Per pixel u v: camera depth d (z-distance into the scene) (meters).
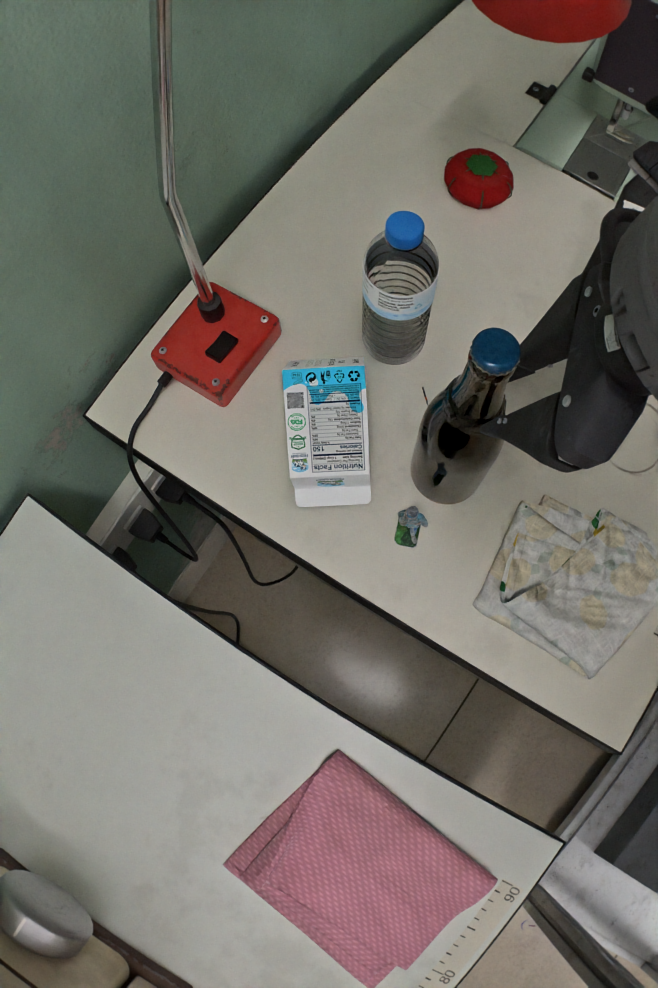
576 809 1.088
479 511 0.587
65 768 0.537
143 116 0.472
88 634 0.568
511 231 0.661
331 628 1.312
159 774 0.535
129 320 0.636
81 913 0.432
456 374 0.620
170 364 0.597
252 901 0.504
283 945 0.492
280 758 0.538
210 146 0.576
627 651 0.550
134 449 0.610
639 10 0.478
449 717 1.260
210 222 0.659
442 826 0.518
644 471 0.591
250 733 0.544
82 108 0.410
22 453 0.595
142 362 0.633
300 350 0.631
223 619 1.322
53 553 0.588
